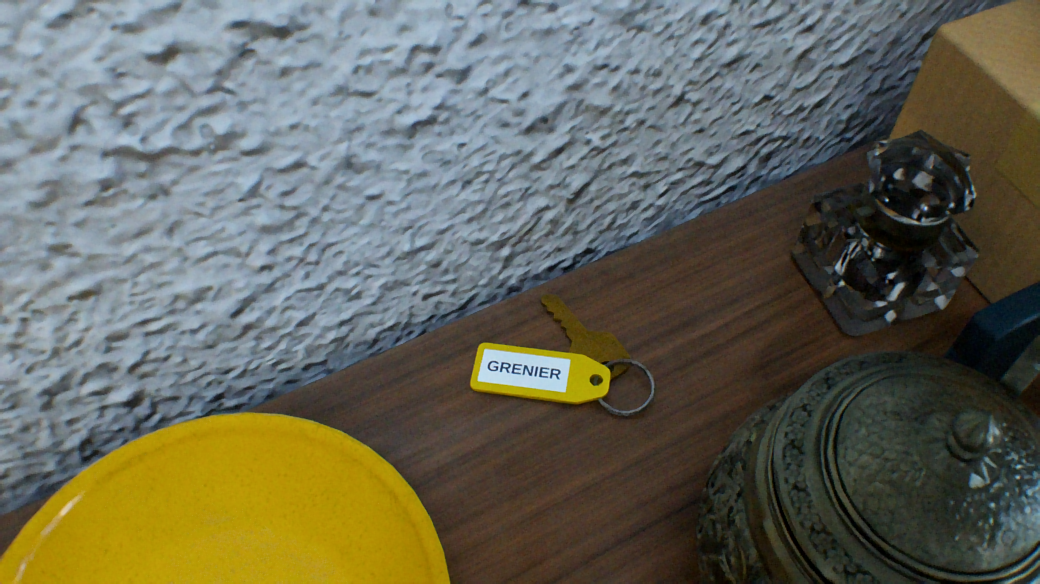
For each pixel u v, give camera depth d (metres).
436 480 0.337
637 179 0.404
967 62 0.354
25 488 0.351
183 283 0.312
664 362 0.369
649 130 0.381
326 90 0.281
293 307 0.351
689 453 0.345
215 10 0.243
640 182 0.407
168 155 0.270
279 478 0.318
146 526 0.311
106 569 0.303
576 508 0.331
